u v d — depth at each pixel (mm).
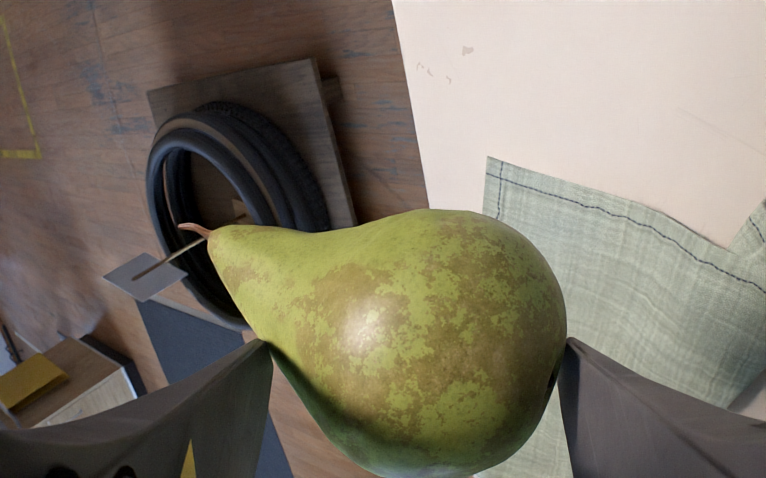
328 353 127
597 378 117
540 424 385
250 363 133
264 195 1581
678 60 249
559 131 301
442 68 326
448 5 307
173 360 3025
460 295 120
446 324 118
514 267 126
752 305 256
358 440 126
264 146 1604
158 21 1970
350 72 1569
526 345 121
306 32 1599
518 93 305
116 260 2972
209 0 1774
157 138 1792
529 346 122
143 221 2602
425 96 340
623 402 102
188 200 2078
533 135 310
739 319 261
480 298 120
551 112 299
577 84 284
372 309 123
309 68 1507
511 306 121
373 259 129
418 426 120
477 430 120
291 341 139
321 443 2458
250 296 153
